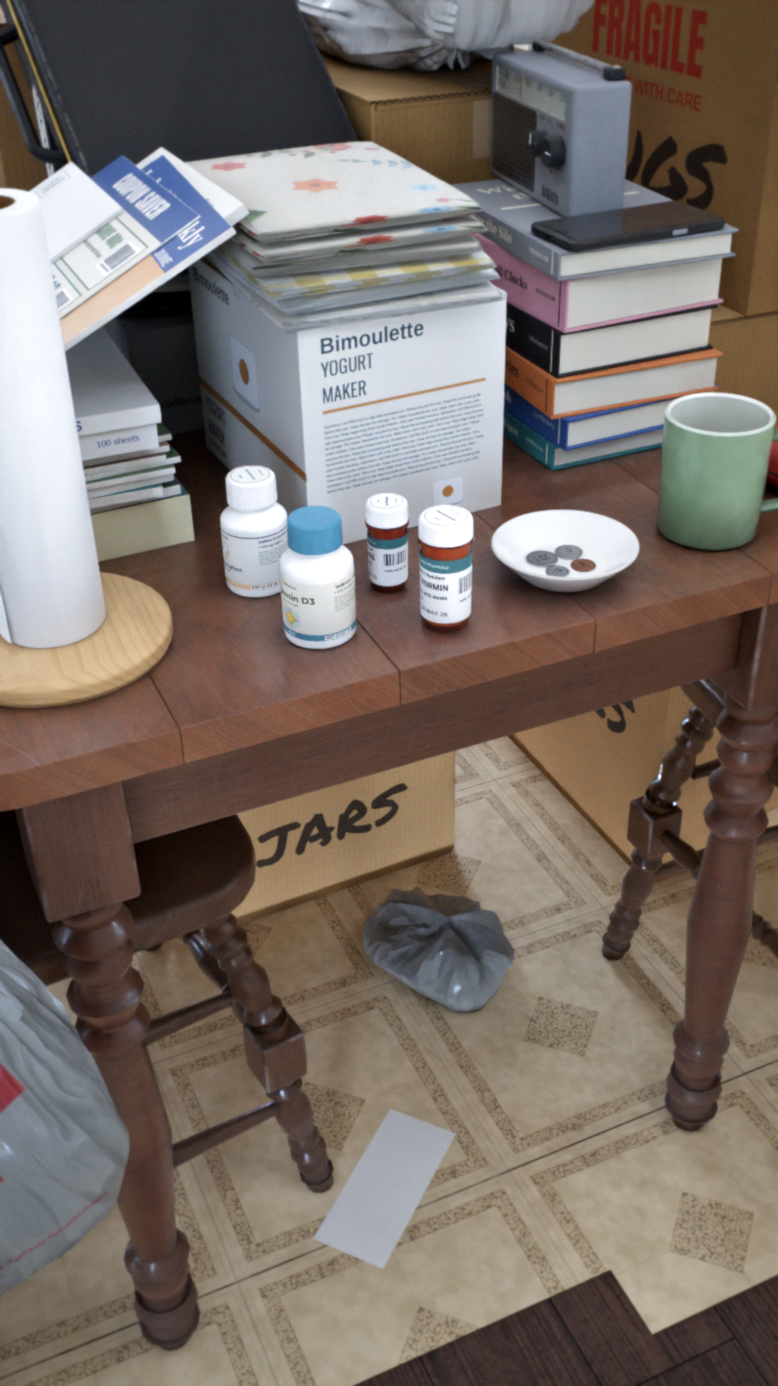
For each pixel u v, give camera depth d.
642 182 1.514
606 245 1.055
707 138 1.398
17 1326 1.308
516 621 0.955
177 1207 1.415
